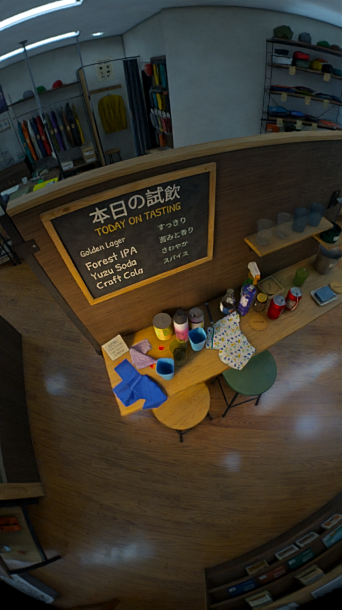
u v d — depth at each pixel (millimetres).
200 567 856
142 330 1022
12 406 1450
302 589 269
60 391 1729
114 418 1587
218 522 1080
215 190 657
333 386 1576
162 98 2387
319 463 1235
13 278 2619
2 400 1365
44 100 2998
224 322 997
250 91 2053
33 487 1137
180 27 1594
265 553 789
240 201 727
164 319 933
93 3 955
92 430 1530
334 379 1610
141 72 2670
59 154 3805
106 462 1381
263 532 988
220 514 1116
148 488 1262
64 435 1502
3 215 454
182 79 2065
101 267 677
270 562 739
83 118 3527
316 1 690
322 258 1081
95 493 1233
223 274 986
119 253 669
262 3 1099
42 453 1402
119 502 1197
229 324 995
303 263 1201
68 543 952
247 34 1554
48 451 1415
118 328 949
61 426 1546
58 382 1779
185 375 881
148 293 868
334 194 899
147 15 1655
